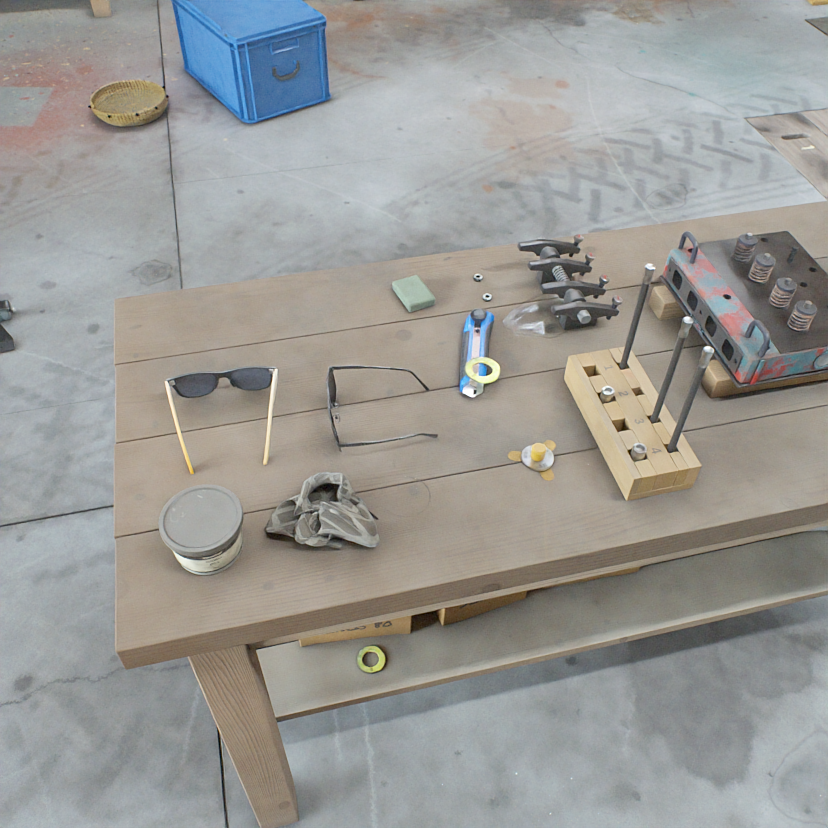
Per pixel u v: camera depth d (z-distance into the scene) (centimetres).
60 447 209.7
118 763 157.5
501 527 99.1
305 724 163.1
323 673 139.6
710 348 89.9
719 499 102.5
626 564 110.0
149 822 150.6
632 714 165.6
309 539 94.4
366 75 349.0
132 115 310.7
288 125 319.9
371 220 278.4
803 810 153.8
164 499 101.1
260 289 128.4
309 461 105.5
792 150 313.7
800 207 146.0
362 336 121.5
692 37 379.6
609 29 384.0
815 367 110.9
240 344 119.9
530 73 352.7
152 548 96.3
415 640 143.9
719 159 308.3
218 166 299.4
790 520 103.5
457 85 344.3
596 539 98.2
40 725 162.1
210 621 90.2
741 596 150.8
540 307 126.6
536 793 155.1
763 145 315.7
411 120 324.1
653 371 117.5
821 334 109.8
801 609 182.1
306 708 135.5
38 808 151.9
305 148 308.7
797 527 114.4
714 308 113.4
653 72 355.2
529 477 104.3
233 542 92.2
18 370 227.9
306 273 131.2
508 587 98.4
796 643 176.6
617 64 359.8
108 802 152.8
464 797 154.4
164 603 91.6
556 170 301.3
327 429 109.2
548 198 289.0
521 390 114.6
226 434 108.3
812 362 110.3
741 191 294.0
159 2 396.2
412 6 397.9
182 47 340.3
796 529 114.8
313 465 105.0
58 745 159.6
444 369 117.1
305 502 97.4
